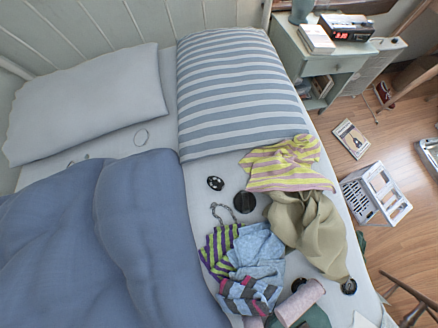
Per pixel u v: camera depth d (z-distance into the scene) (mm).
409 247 944
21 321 259
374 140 1227
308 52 638
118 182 351
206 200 482
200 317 297
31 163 520
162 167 415
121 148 537
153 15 653
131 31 686
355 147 1177
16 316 256
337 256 379
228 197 486
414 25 1050
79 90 497
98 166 466
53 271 277
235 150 487
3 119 578
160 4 619
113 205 327
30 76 650
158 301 280
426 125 1283
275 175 452
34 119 461
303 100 1165
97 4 556
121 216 327
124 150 534
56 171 508
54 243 298
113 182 350
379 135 1243
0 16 551
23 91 525
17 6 534
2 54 636
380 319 364
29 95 501
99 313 278
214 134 470
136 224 331
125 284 334
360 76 1105
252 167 496
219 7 703
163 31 743
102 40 674
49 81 521
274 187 407
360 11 832
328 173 507
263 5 710
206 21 758
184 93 512
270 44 589
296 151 507
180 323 269
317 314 342
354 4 758
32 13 548
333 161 1168
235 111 476
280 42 795
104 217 329
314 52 622
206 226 458
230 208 472
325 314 342
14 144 461
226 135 472
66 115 466
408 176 1118
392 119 1301
